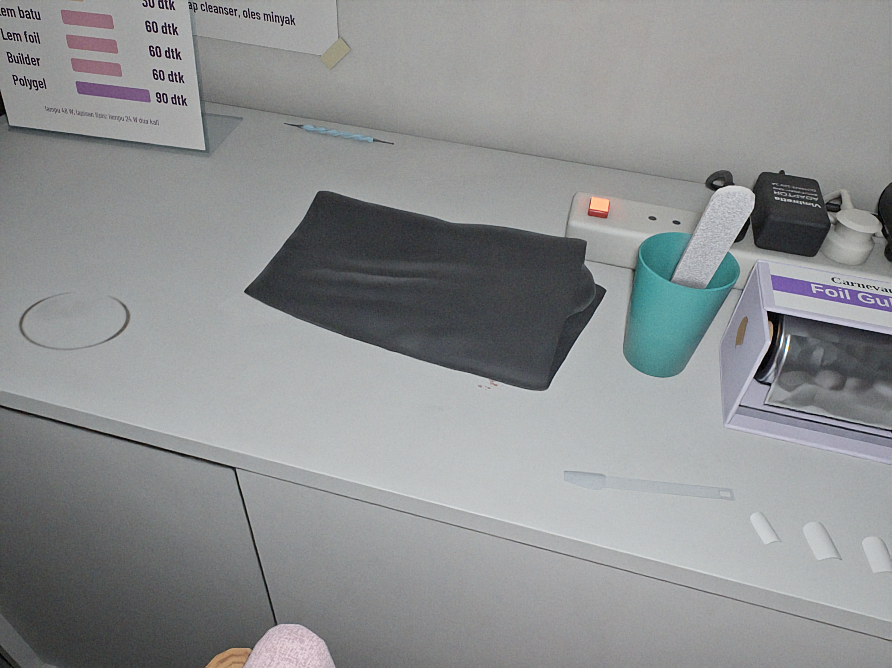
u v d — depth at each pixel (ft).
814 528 1.229
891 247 1.644
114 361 1.485
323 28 2.191
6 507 2.003
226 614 2.090
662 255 1.482
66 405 1.387
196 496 1.639
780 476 1.330
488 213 1.999
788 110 1.982
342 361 1.515
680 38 1.934
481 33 2.073
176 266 1.746
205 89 2.463
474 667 1.712
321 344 1.553
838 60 1.865
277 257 1.667
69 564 2.172
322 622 1.784
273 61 2.319
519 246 1.681
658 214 1.800
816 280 1.375
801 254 1.669
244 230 1.880
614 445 1.370
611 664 1.506
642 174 2.215
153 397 1.413
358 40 2.191
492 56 2.110
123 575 2.108
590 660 1.520
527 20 2.013
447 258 1.678
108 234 1.838
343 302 1.564
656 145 2.154
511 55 2.092
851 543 1.225
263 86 2.392
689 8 1.879
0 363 1.466
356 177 2.122
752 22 1.861
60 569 2.224
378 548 1.446
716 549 1.204
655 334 1.426
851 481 1.328
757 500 1.286
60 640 2.769
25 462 1.770
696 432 1.405
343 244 1.719
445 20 2.076
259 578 1.851
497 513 1.240
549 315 1.510
